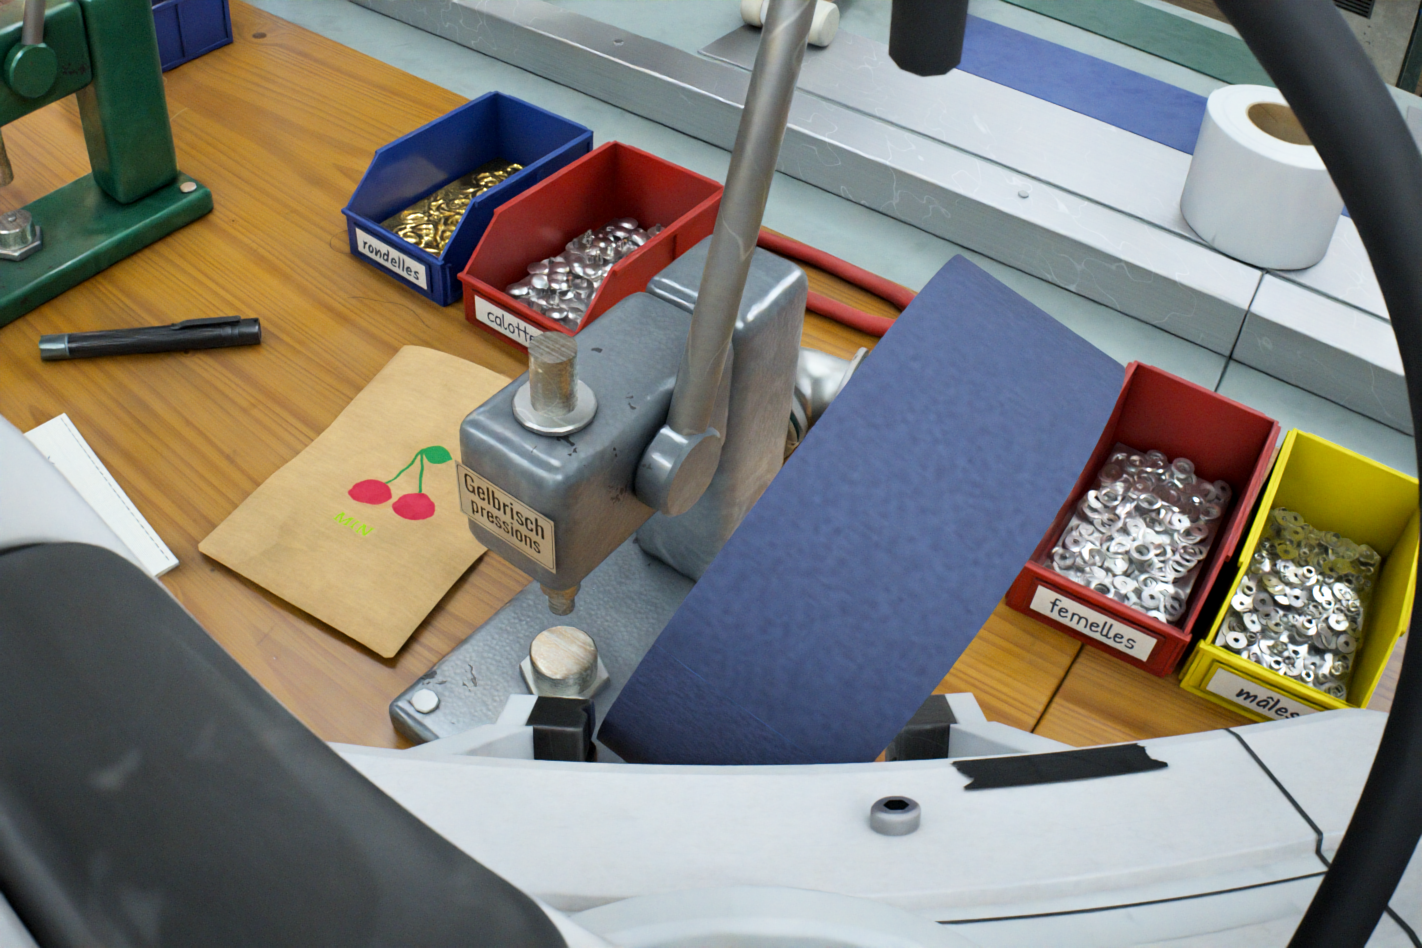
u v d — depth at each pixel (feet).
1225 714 1.772
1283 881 0.334
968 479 0.561
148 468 2.158
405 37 4.144
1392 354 2.582
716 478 1.778
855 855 0.388
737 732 0.562
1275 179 3.023
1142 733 1.752
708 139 3.595
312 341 2.530
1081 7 4.704
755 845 0.399
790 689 0.547
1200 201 3.263
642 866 0.384
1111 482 2.185
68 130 3.247
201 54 3.674
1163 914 0.330
